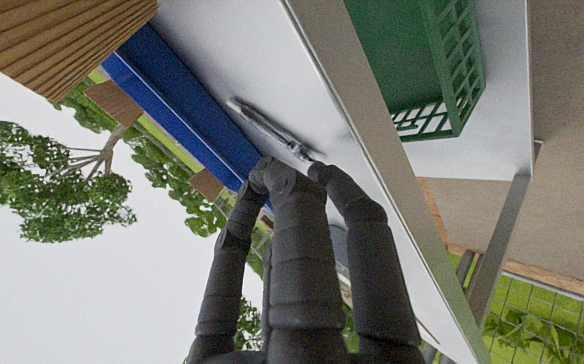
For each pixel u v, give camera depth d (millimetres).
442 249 207
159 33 189
